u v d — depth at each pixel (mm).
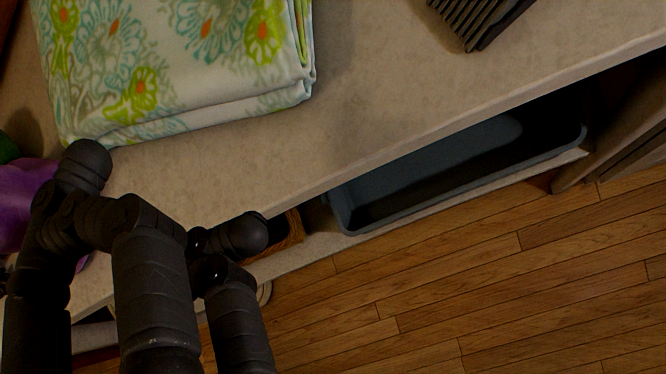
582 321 915
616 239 843
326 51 204
